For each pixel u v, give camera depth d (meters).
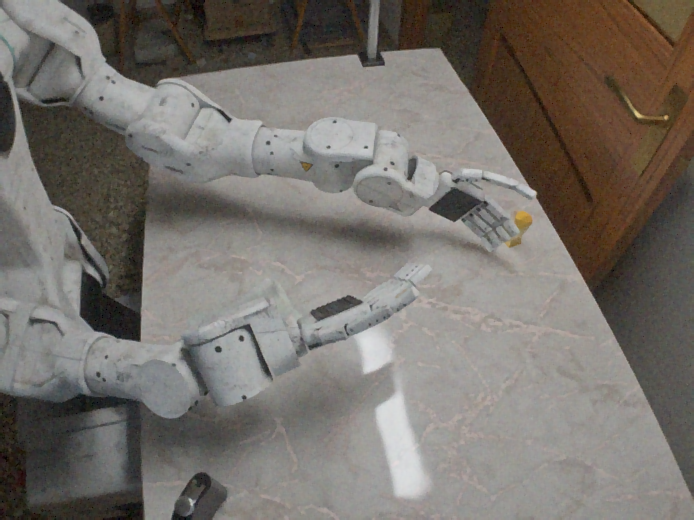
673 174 0.682
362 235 0.860
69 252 0.757
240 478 0.607
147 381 0.531
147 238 0.847
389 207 0.733
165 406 0.532
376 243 0.850
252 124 0.726
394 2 2.415
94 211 1.870
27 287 0.611
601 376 0.702
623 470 0.613
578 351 0.728
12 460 1.258
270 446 0.635
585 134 0.905
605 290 1.165
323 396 0.681
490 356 0.723
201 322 0.543
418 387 0.692
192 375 0.531
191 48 2.641
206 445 0.632
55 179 1.983
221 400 0.512
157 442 0.630
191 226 0.865
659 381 0.997
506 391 0.688
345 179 0.730
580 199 0.963
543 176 1.128
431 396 0.683
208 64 2.531
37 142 2.141
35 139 2.155
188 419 0.653
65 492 0.895
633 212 0.769
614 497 0.590
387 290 0.566
